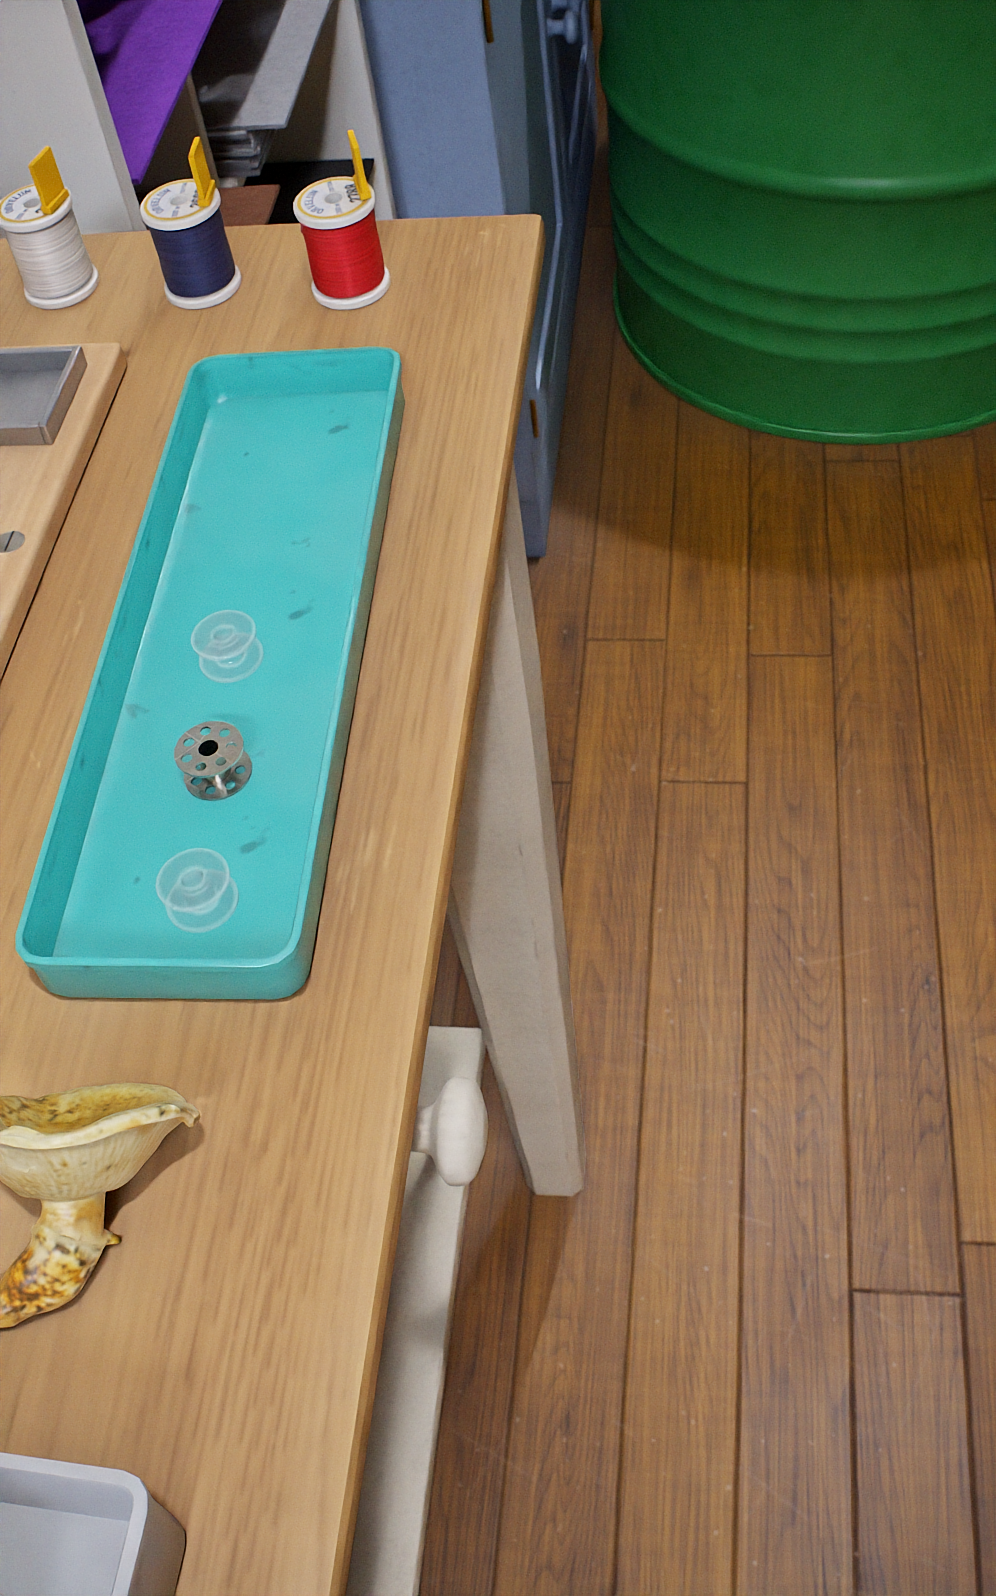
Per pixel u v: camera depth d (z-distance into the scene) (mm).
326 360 551
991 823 1389
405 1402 930
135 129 766
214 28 1065
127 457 558
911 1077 1245
